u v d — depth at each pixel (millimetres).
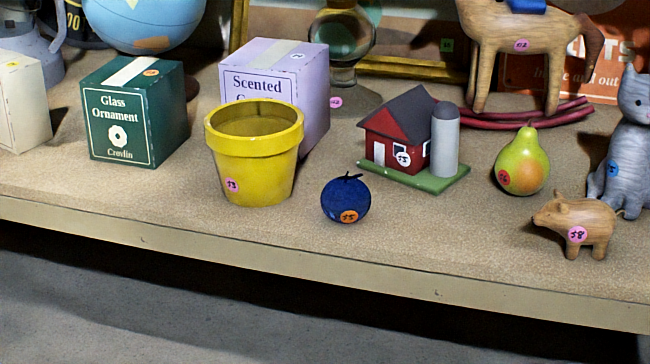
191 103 1074
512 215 799
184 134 967
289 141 801
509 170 808
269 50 934
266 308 1173
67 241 1346
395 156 864
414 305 1165
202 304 1186
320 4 1141
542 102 987
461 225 788
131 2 974
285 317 1153
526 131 804
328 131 984
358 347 1089
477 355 1062
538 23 902
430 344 1087
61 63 1165
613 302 695
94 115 909
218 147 801
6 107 932
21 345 1107
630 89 744
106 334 1128
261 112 873
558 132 960
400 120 839
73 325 1147
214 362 1072
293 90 881
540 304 722
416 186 850
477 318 1131
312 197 847
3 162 941
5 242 1347
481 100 945
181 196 858
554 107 949
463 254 744
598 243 715
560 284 707
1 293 1217
